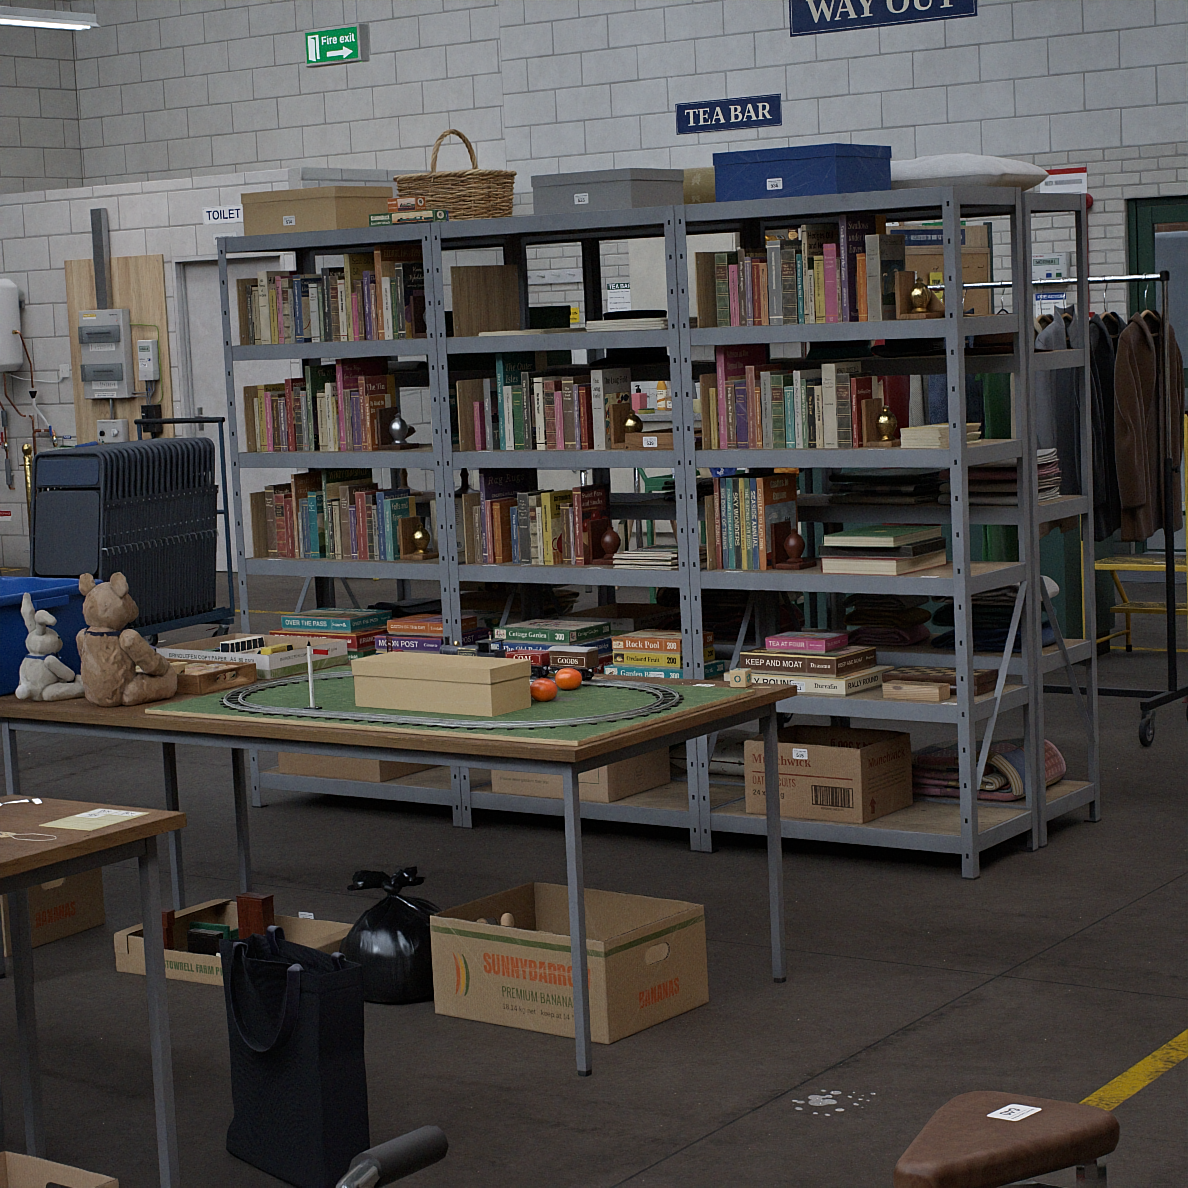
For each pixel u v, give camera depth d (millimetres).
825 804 7405
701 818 7601
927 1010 5849
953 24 15440
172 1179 4493
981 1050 5526
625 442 7637
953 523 7002
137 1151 5115
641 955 5773
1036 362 7342
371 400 8238
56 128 19544
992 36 15304
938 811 7467
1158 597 13124
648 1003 5801
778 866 6105
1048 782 7693
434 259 7912
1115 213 15001
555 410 7814
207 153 19011
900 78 15686
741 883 7194
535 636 7967
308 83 18372
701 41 16461
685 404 7452
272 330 8431
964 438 6975
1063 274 15174
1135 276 9062
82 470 11955
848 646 7554
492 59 17421
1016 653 7526
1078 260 7618
